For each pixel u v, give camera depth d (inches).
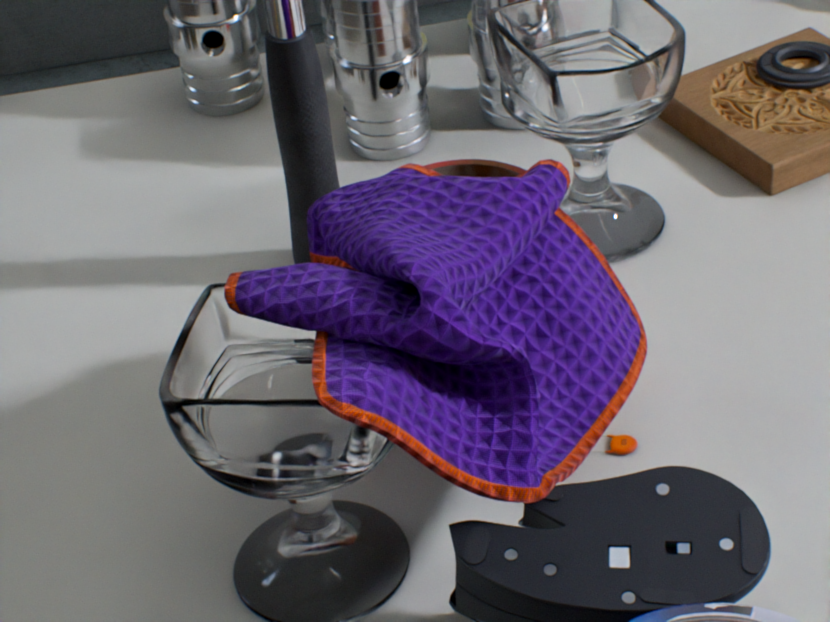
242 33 38.49
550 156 36.80
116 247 35.71
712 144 36.03
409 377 24.66
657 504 24.59
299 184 32.84
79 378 32.36
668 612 23.47
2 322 34.02
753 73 37.24
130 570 28.20
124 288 34.52
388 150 37.11
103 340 33.22
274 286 25.84
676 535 24.27
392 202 27.18
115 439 30.85
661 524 24.39
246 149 38.28
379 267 25.41
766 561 23.98
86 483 30.00
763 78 36.88
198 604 27.44
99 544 28.76
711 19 40.76
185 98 40.35
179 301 33.99
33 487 30.06
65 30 104.33
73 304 34.26
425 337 24.28
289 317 25.49
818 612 26.05
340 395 23.88
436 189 27.37
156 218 36.43
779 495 28.07
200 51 38.44
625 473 28.83
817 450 28.82
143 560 28.36
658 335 31.63
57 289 34.73
